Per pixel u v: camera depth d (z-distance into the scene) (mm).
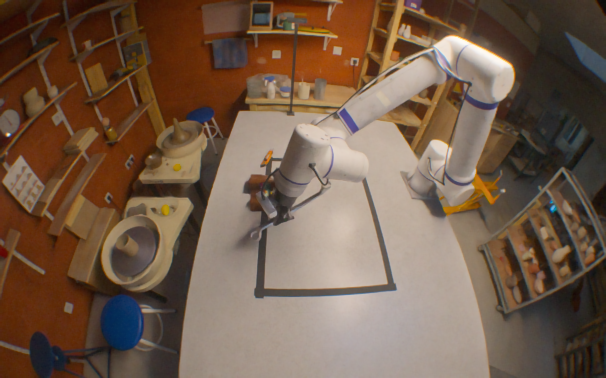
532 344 886
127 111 1634
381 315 675
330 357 580
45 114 652
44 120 656
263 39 1593
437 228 935
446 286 739
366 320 664
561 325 846
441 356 547
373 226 925
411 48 1588
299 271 777
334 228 908
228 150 1195
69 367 595
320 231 894
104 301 1153
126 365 893
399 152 1311
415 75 494
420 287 742
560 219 943
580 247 486
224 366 535
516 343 968
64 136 881
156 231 1140
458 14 1138
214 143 2425
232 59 1670
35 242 638
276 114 1489
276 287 732
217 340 590
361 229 912
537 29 767
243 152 1189
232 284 725
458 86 1710
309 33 1316
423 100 1628
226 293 701
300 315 672
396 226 931
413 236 900
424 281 758
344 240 873
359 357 578
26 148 541
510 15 846
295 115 1495
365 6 1305
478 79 369
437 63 435
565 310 951
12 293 350
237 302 685
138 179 1878
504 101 1831
